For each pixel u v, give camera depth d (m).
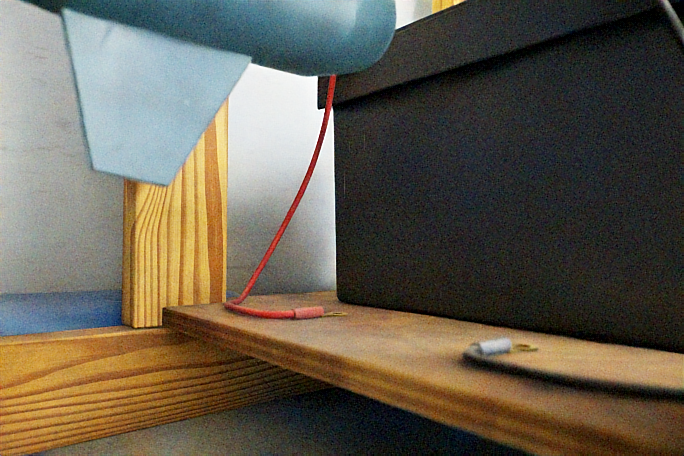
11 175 0.562
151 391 0.475
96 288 0.614
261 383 0.548
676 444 0.164
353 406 0.543
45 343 0.422
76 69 0.232
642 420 0.185
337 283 0.529
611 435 0.177
